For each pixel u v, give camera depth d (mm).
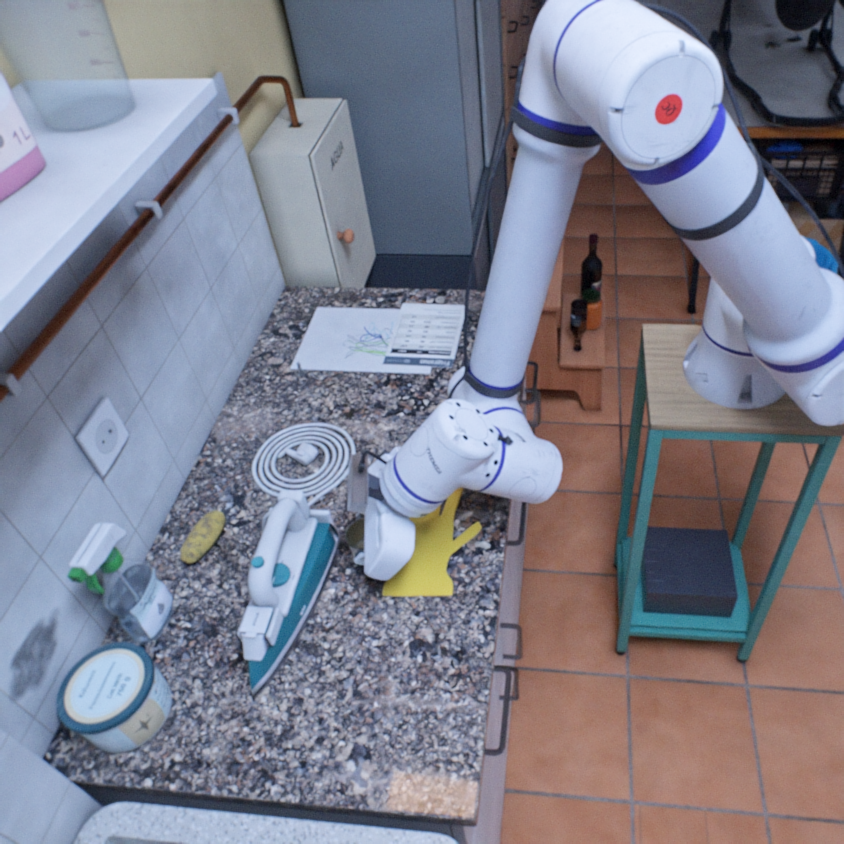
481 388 1120
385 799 929
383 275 2154
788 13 2488
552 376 2533
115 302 1103
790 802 1697
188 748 986
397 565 1063
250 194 1542
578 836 1667
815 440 1330
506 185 2944
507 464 1041
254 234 1569
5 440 898
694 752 1785
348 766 960
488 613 1108
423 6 1625
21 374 880
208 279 1379
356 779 948
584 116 752
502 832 1680
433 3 1619
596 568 2166
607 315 3021
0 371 886
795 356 1029
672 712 1856
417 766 956
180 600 1149
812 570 2128
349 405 1446
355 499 1031
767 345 1053
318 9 1652
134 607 1038
